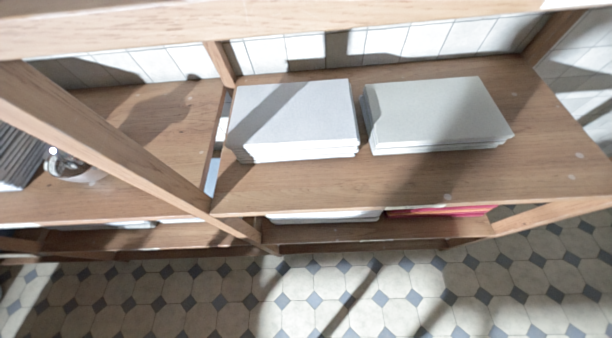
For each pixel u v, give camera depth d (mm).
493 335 921
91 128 221
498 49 586
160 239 803
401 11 114
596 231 1086
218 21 116
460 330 937
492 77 559
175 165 498
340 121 427
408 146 438
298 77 616
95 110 612
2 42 123
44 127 188
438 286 1022
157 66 605
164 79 644
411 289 1024
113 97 633
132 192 472
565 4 113
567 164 429
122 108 607
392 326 961
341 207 420
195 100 601
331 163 470
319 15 115
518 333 918
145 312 1059
